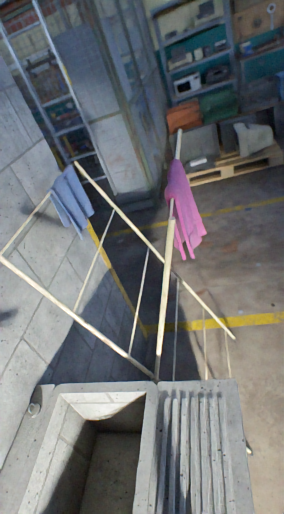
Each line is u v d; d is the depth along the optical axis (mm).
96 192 4453
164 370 1740
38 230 1041
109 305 1492
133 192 3375
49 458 756
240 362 1624
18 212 956
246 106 3776
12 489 679
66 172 1051
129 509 792
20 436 777
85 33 2467
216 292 2084
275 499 1146
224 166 3337
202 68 5336
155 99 4771
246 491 541
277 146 3288
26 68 2624
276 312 1796
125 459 891
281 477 1191
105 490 845
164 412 699
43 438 751
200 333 1859
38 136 1144
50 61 2491
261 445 1296
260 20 4726
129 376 1576
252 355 1633
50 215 1128
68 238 1225
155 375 944
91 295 1329
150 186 3228
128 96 2901
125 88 2860
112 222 3486
